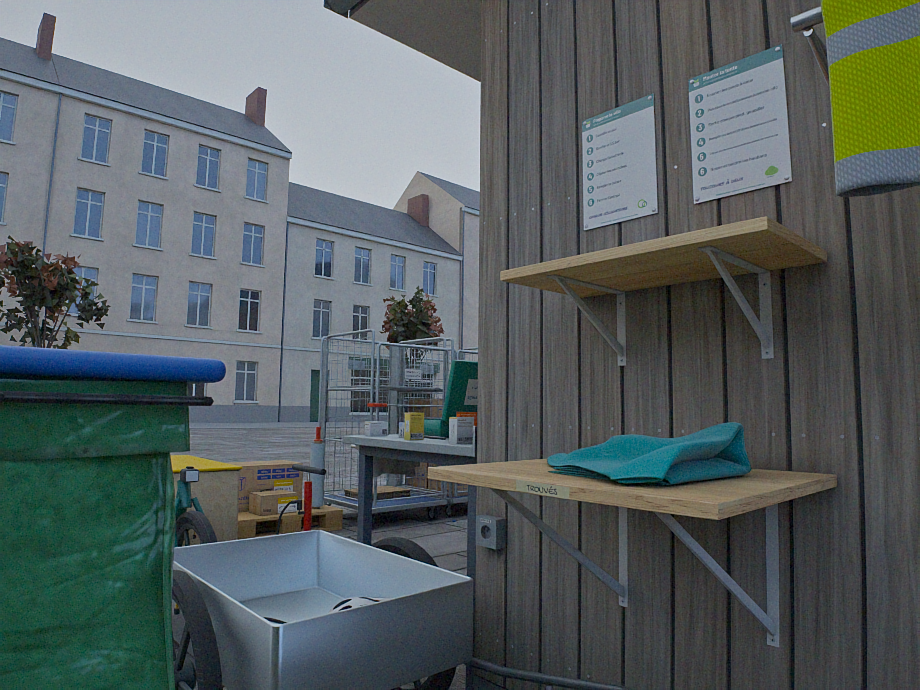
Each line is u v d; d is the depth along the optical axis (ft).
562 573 5.039
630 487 3.009
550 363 5.316
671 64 4.645
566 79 5.424
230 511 8.477
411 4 7.438
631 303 4.761
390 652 4.362
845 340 3.619
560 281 4.307
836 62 2.787
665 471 2.960
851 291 3.629
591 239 5.093
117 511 1.702
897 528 3.333
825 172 3.769
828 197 3.747
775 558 3.811
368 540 7.519
